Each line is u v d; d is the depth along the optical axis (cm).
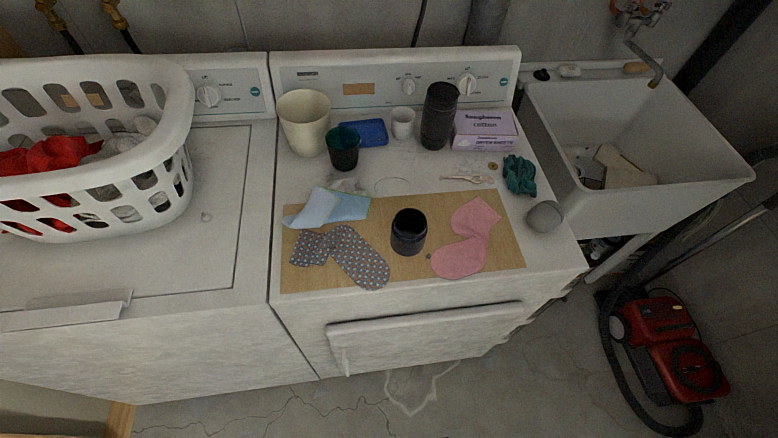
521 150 95.3
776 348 122.7
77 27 97.2
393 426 136.9
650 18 106.4
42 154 67.7
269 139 92.4
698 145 118.7
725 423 142.3
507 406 143.0
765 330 125.5
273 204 82.6
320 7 101.7
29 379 86.9
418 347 105.7
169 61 69.7
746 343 132.1
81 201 61.2
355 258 74.0
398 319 84.9
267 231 77.0
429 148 92.2
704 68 130.2
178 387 117.1
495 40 106.8
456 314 86.4
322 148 88.7
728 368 139.3
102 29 98.5
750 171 104.4
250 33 105.0
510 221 82.1
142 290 68.0
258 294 69.0
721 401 143.2
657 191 100.9
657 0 104.7
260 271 71.7
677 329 144.4
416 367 149.4
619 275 179.3
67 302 65.5
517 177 86.2
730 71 129.7
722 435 141.6
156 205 70.6
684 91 138.6
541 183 89.2
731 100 130.1
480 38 105.4
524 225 81.7
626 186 125.7
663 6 103.0
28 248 71.5
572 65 124.9
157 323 68.5
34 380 88.2
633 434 140.0
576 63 126.3
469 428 138.0
